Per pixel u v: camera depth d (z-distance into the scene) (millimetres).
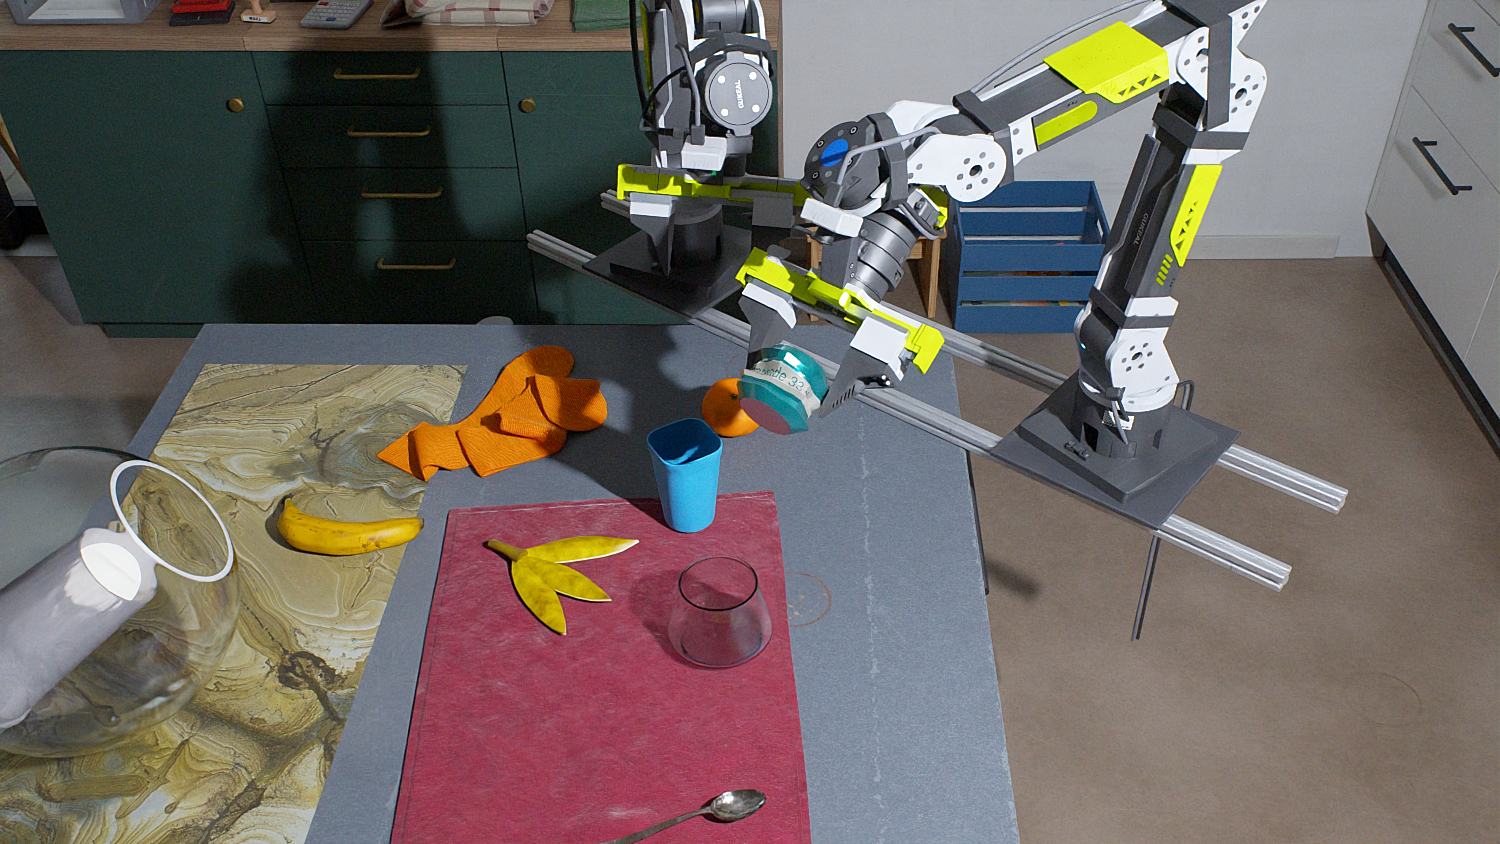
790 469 1433
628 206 1841
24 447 2956
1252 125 3238
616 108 2789
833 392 1104
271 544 1357
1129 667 2402
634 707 1184
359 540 1323
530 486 1421
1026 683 2378
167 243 3027
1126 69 1105
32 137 2880
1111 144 3280
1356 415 2945
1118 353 1292
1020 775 2227
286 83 2783
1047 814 2168
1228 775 2220
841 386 1101
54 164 2917
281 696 1203
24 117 2853
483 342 1630
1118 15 3086
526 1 2690
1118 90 1111
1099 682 2377
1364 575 2569
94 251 3047
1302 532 2663
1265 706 2330
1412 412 2949
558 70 2743
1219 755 2252
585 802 1108
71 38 2721
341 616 1277
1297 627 2469
